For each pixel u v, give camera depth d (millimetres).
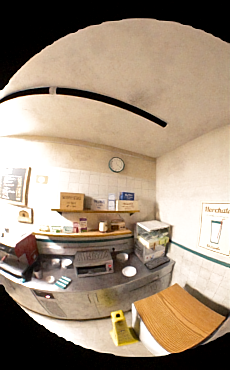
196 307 370
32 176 786
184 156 1228
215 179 823
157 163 1821
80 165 1162
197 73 286
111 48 162
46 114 543
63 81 299
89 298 520
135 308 470
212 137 833
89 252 951
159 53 206
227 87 285
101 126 932
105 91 497
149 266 1030
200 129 866
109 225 1296
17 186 634
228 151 682
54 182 958
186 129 920
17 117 341
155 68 320
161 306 475
